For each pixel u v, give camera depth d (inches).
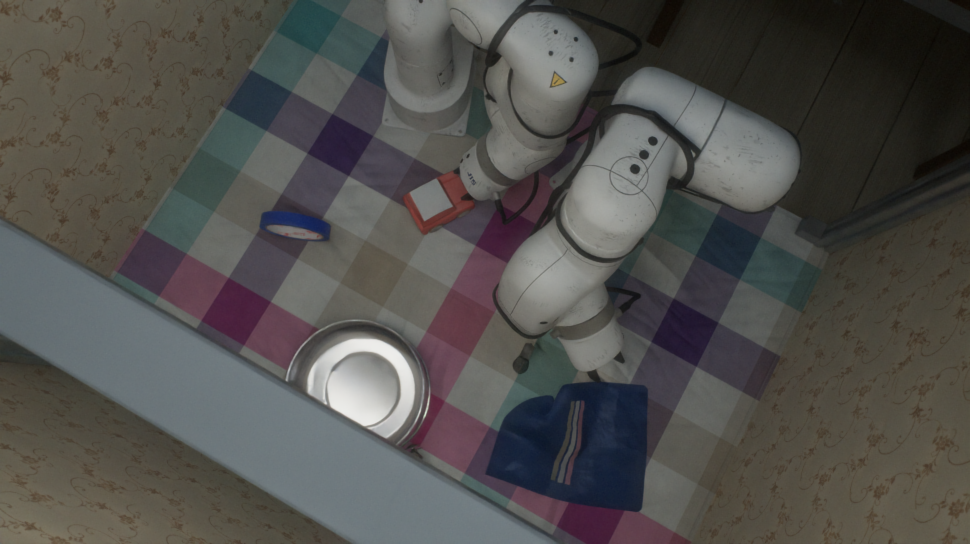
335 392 40.04
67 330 10.45
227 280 41.17
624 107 23.45
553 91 26.21
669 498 39.18
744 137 23.46
